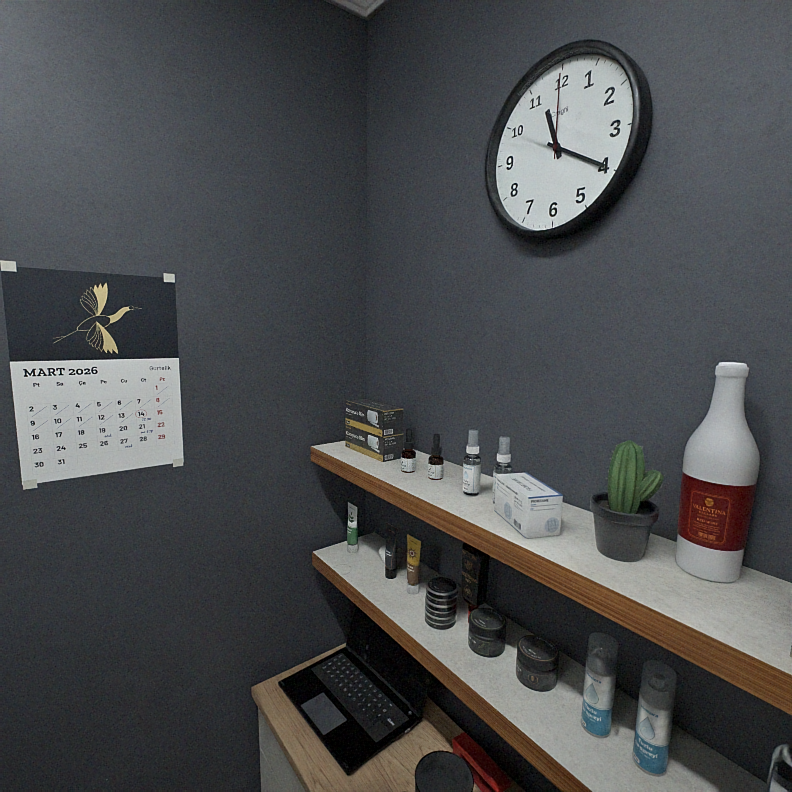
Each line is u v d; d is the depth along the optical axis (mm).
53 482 945
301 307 1220
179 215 1018
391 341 1258
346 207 1259
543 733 724
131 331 991
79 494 975
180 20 970
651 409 731
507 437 966
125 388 999
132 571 1058
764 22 582
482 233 974
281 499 1260
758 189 601
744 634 505
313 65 1152
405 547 1287
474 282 1003
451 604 959
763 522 627
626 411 763
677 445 705
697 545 608
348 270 1289
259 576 1251
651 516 631
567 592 638
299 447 1271
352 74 1217
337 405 1326
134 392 1010
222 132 1047
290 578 1310
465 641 930
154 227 992
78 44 876
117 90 921
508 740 750
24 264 872
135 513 1045
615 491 661
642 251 722
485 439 1016
